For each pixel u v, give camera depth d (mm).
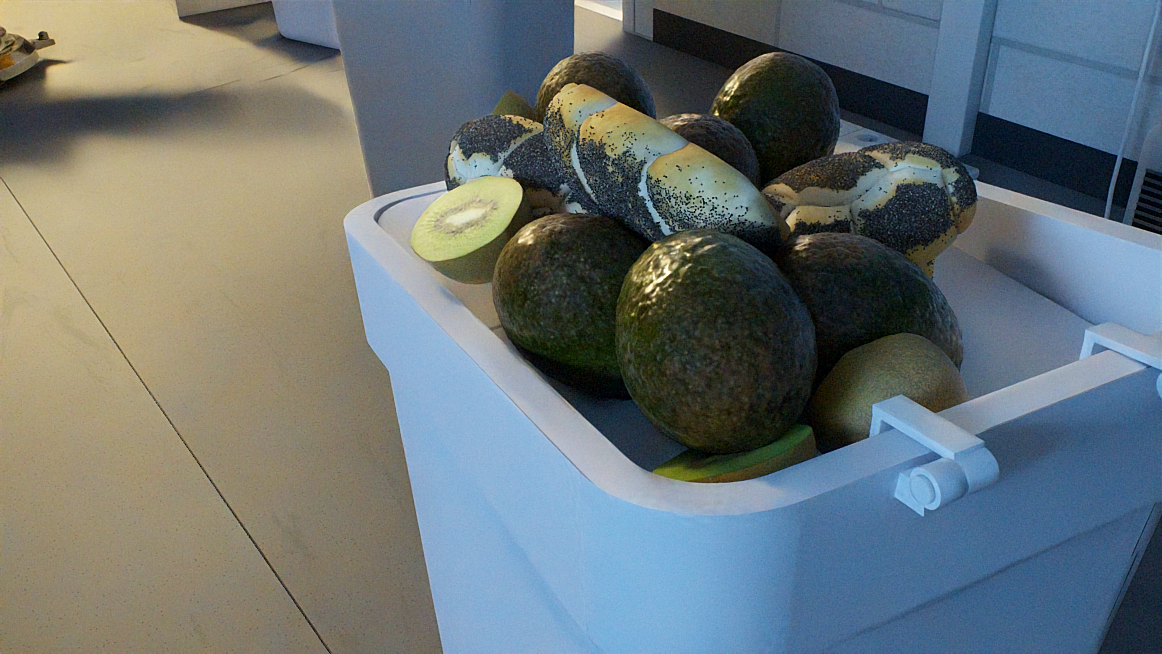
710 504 315
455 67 1502
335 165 1975
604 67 568
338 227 1756
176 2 2814
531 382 397
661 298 355
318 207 1823
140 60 2551
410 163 1623
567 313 411
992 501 364
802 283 399
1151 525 458
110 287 1606
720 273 354
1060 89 1756
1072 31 1705
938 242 456
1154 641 979
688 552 321
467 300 527
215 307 1546
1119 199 1730
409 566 1089
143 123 2191
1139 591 1031
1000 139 1872
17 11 2962
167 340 1473
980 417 345
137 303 1562
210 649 1004
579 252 414
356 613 1037
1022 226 518
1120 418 374
